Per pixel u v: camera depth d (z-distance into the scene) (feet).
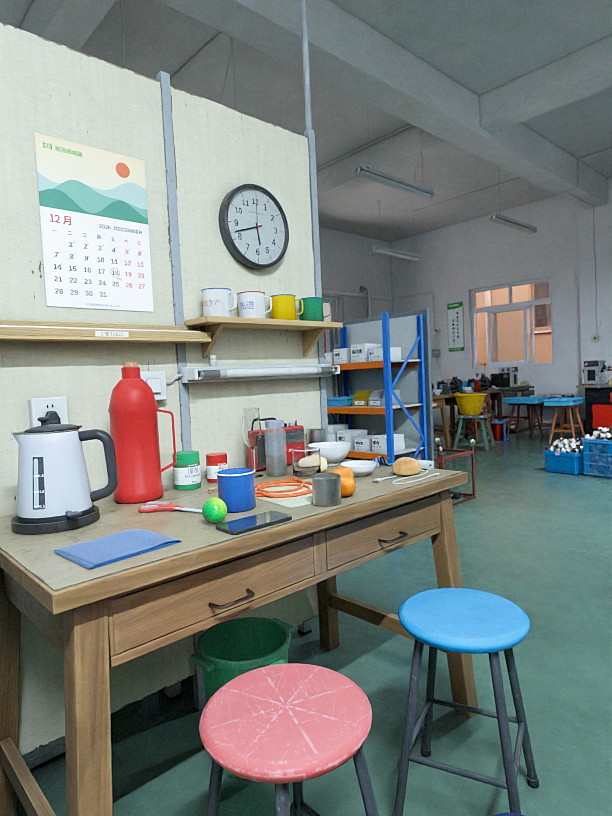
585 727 4.991
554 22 13.935
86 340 4.545
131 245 5.004
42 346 4.487
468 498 13.984
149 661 5.167
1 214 4.271
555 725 5.039
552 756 4.640
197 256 5.502
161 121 5.217
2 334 4.041
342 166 22.047
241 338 5.889
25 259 4.393
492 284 30.922
